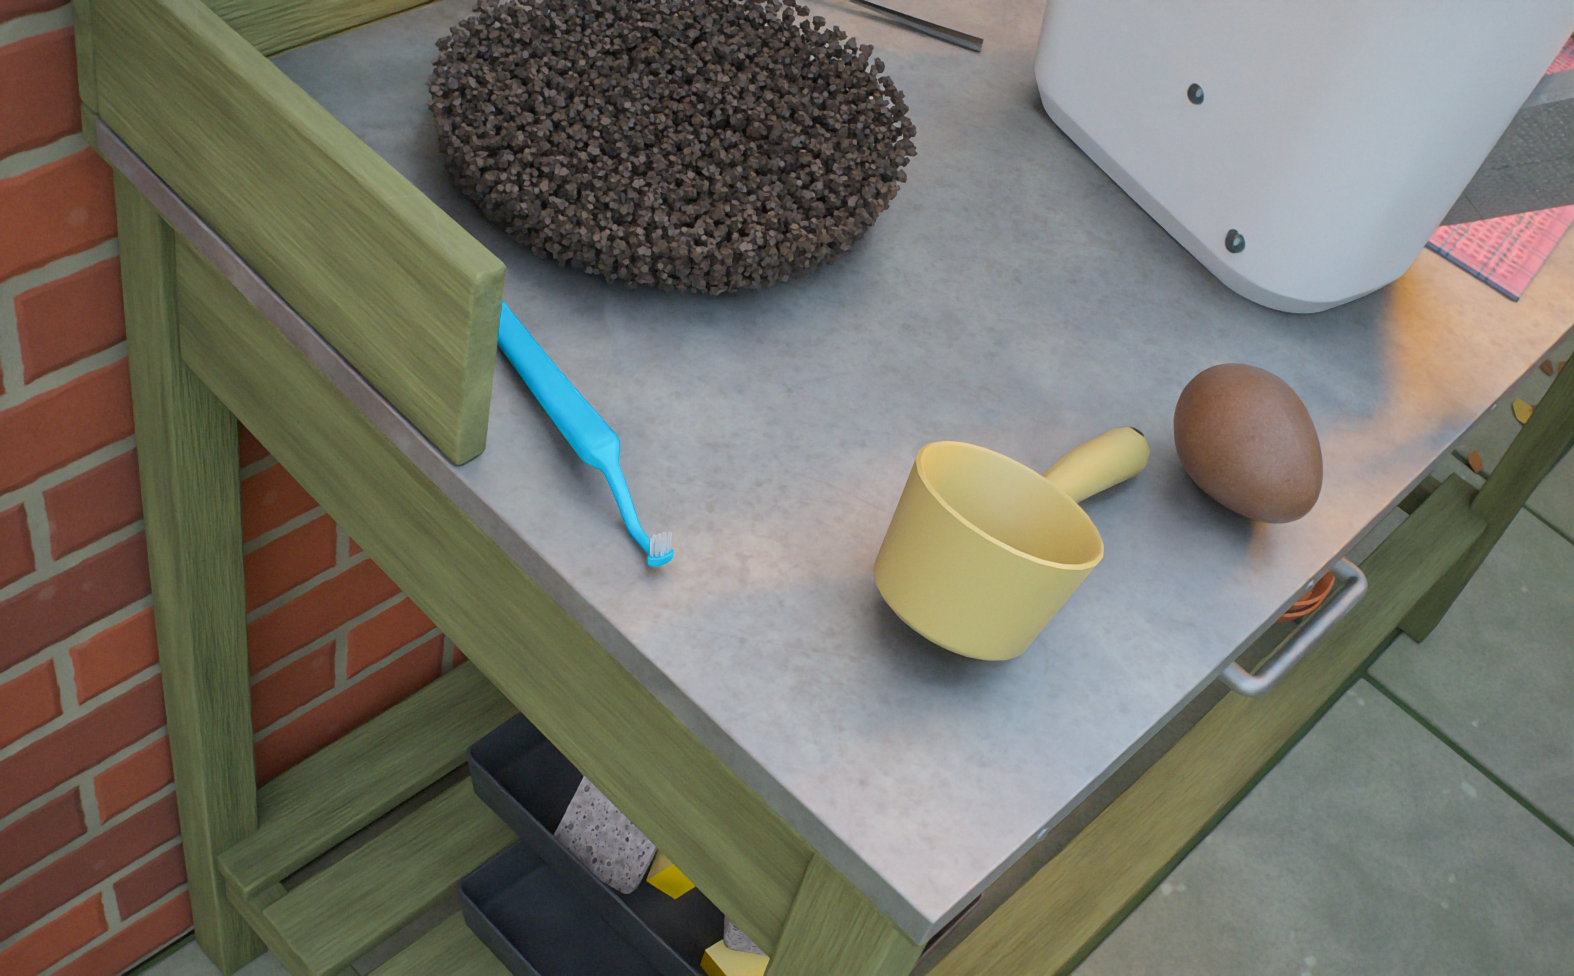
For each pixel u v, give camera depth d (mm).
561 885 1300
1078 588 709
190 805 1229
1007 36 1009
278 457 860
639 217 752
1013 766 639
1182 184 869
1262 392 728
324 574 1238
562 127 802
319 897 1252
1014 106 955
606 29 872
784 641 658
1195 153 852
